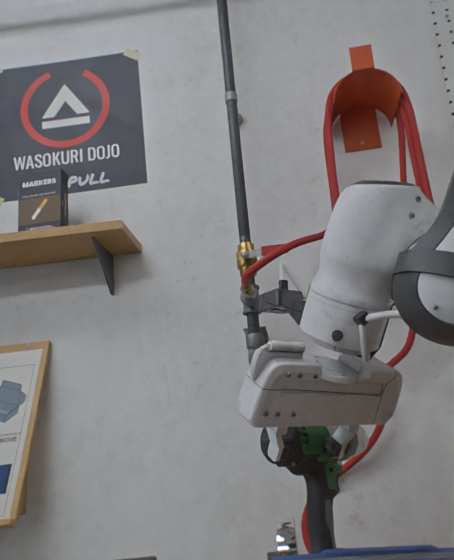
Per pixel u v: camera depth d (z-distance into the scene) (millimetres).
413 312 489
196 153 1165
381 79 1055
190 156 1165
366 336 574
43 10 1313
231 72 1113
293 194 1113
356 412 648
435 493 932
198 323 1059
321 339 590
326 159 1074
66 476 1007
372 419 664
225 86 1108
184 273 1092
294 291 716
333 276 586
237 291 1068
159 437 1007
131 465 999
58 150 1204
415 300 481
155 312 1075
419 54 1168
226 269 1084
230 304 1062
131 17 1281
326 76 1181
